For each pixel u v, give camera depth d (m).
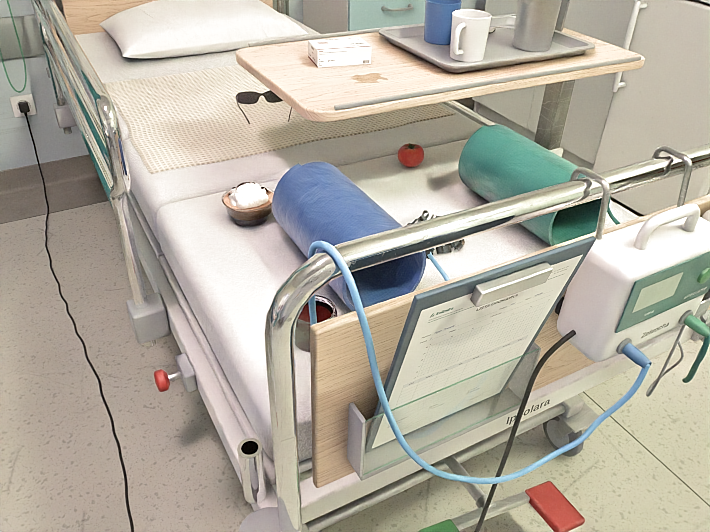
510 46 1.333
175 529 1.346
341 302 0.960
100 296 2.007
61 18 1.187
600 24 2.525
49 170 2.586
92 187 2.608
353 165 1.354
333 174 1.020
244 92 1.612
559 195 0.686
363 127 1.523
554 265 0.626
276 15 2.074
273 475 0.840
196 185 1.257
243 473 0.790
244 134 1.470
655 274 0.688
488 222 0.644
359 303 0.570
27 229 2.324
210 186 1.260
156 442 1.538
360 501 1.219
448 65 1.147
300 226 0.969
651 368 1.809
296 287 0.566
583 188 0.701
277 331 0.580
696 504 1.433
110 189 0.995
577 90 2.725
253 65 1.176
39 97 2.420
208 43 1.952
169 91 1.697
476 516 1.174
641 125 2.367
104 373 1.725
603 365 1.071
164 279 1.228
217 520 1.368
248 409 0.860
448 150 1.434
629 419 1.645
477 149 1.178
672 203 2.335
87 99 1.138
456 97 1.105
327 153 1.400
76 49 1.020
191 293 1.036
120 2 2.239
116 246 2.248
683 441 1.587
